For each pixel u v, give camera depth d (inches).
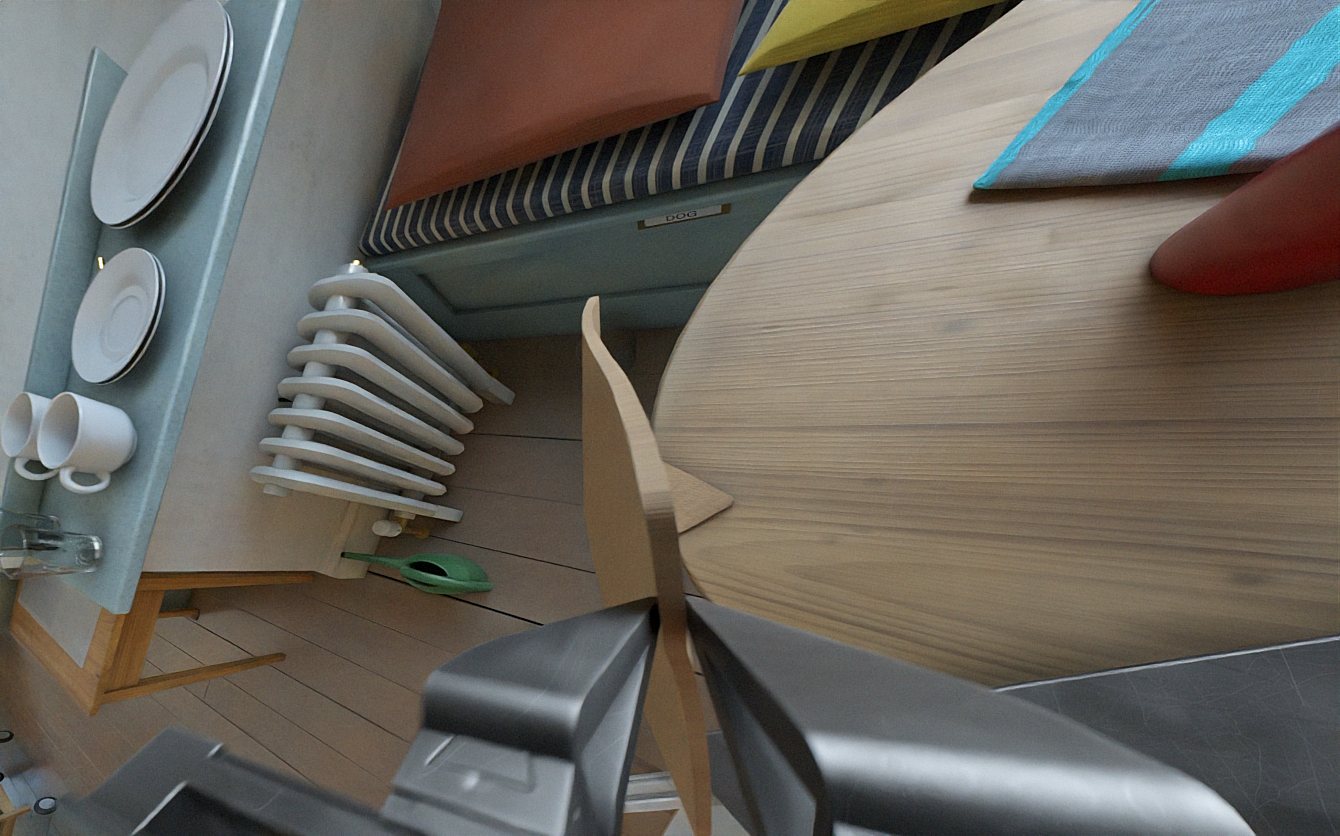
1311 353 7.17
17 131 18.12
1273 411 7.32
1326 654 6.54
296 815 2.45
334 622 52.78
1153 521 7.91
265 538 37.92
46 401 19.06
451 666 2.85
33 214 19.47
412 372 31.48
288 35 14.30
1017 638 8.71
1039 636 8.56
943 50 15.21
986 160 9.22
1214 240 7.05
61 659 42.19
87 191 20.01
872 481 9.96
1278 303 7.34
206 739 3.26
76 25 18.08
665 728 7.02
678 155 19.74
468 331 41.92
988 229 9.16
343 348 25.28
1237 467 7.48
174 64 16.37
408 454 33.02
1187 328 7.81
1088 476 8.33
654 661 6.51
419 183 24.89
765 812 2.62
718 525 11.53
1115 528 8.13
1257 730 6.81
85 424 15.53
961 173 9.41
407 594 46.99
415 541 46.72
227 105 15.22
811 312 10.68
